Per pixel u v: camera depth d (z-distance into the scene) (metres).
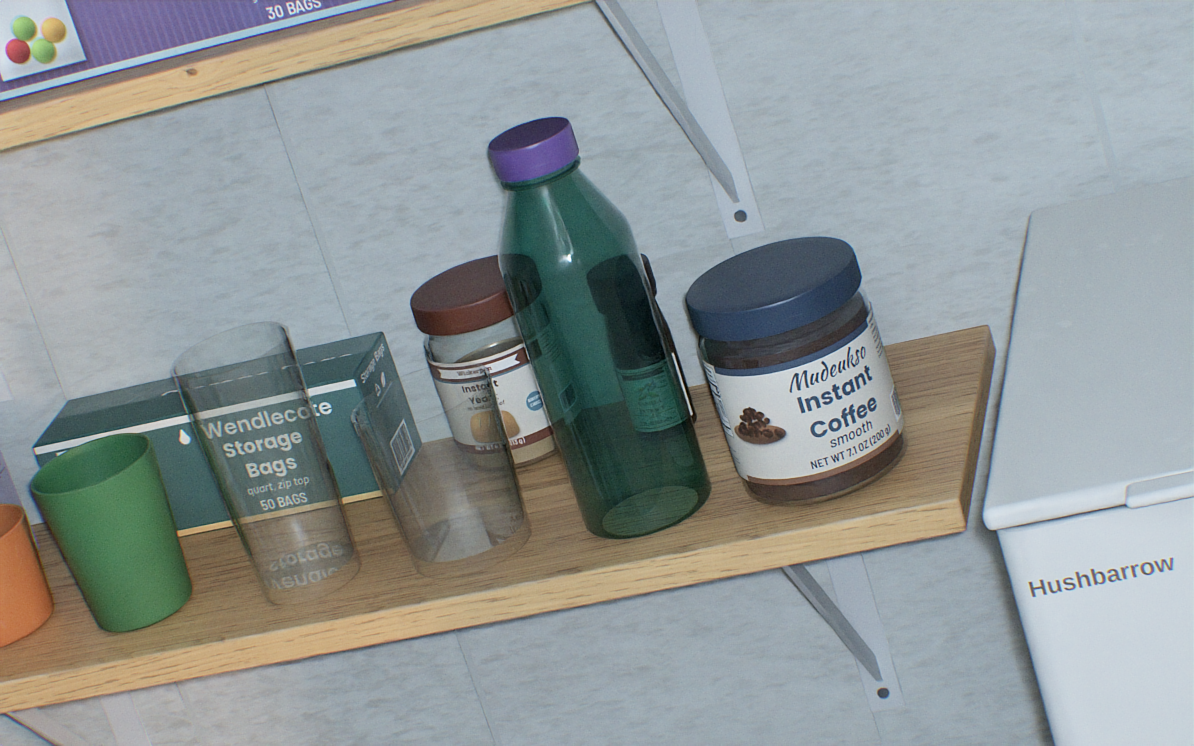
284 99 1.830
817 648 1.915
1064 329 1.485
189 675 1.740
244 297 1.887
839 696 1.926
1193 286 1.485
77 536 1.749
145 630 1.773
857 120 1.774
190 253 1.882
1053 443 1.376
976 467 1.680
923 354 1.797
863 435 1.647
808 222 1.804
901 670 1.911
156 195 1.870
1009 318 1.806
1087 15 1.725
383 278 1.866
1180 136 1.744
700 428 1.797
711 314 1.631
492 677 1.964
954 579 1.880
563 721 1.968
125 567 1.755
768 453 1.650
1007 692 1.904
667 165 1.805
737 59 1.772
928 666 1.907
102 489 1.735
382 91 1.818
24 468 1.963
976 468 1.680
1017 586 1.354
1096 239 1.575
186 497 1.870
